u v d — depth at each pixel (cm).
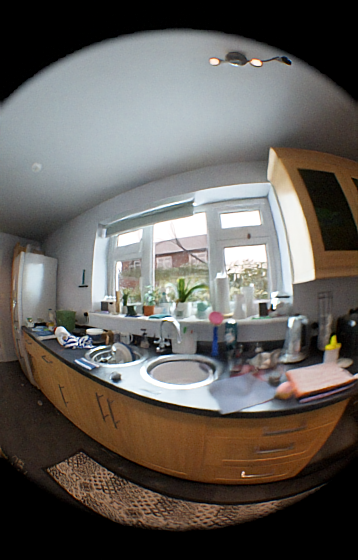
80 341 98.8
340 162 43.6
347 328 48.1
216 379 61.2
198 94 43.7
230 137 78.3
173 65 21.1
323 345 60.9
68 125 48.4
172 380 87.4
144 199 134.7
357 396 17.6
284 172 64.8
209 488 29.6
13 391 76.9
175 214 134.3
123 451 53.4
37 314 144.8
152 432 48.5
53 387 84.7
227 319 102.1
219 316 93.4
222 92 39.9
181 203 129.3
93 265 152.0
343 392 22.3
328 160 48.4
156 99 47.2
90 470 33.1
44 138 48.2
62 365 74.9
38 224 170.4
